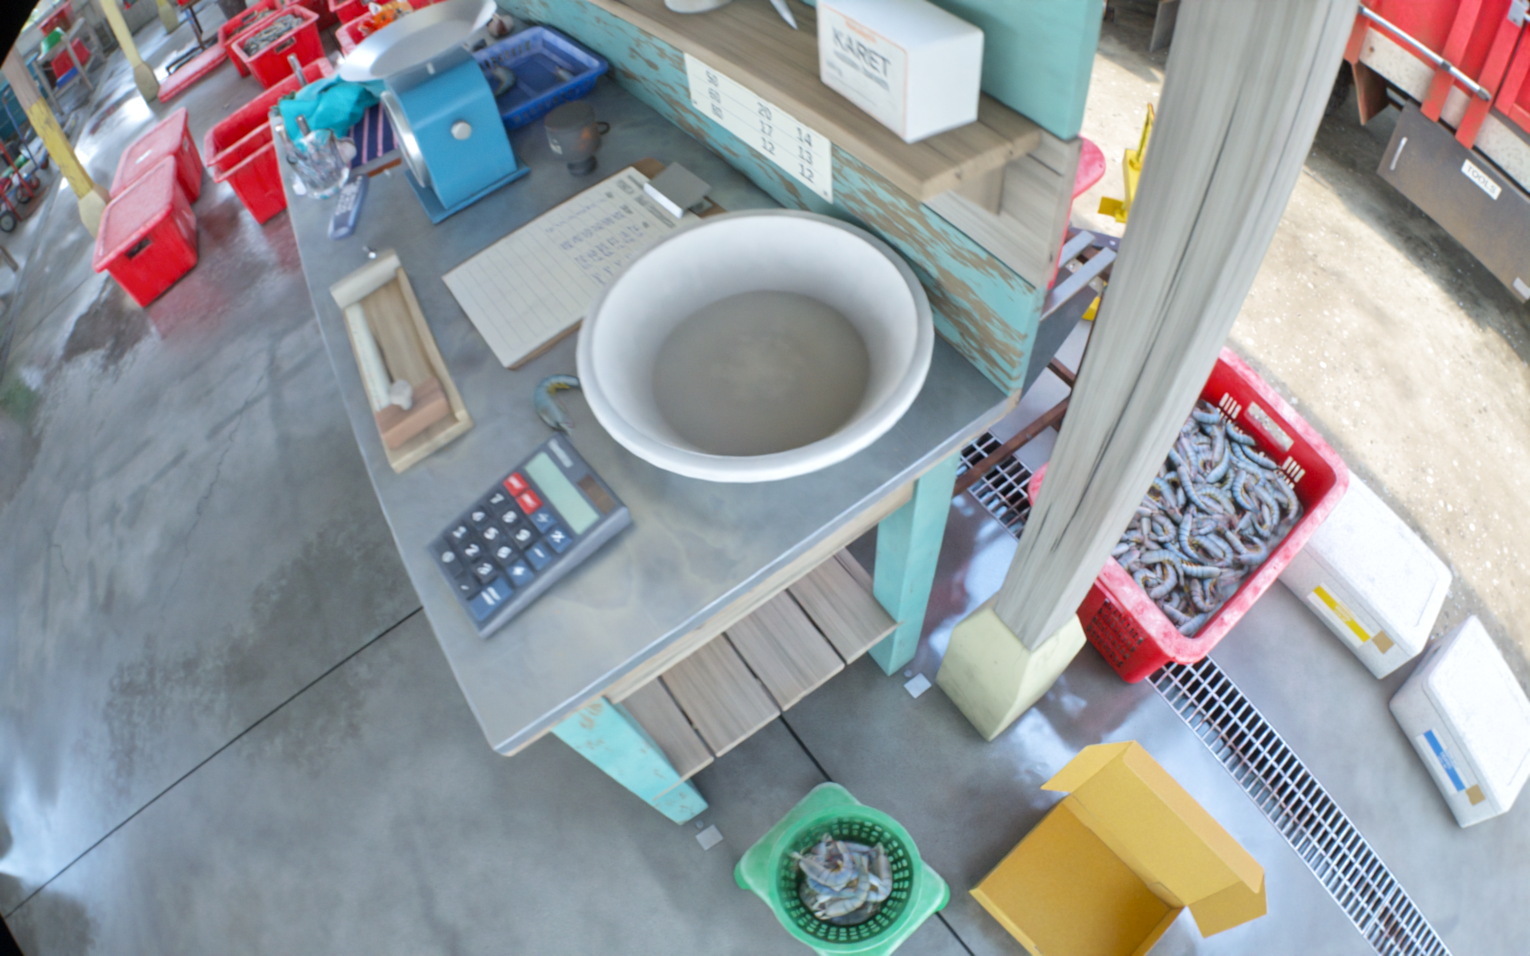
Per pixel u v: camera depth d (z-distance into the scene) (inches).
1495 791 38.91
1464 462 62.03
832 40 19.99
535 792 53.90
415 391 29.98
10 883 45.28
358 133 46.22
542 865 50.91
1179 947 43.91
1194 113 16.09
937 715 55.30
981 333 28.90
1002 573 60.81
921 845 50.38
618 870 50.64
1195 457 54.30
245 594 64.17
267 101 94.88
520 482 27.90
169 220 86.80
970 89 19.32
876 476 28.24
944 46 17.68
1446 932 38.85
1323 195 85.71
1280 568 45.48
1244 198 16.31
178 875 48.91
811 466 25.35
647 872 50.51
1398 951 39.60
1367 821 45.93
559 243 36.13
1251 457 54.41
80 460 76.93
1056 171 20.66
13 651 61.37
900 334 28.96
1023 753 53.17
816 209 34.08
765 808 52.62
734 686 46.72
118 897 46.87
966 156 19.36
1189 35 14.70
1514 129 52.66
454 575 26.45
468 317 34.35
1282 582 57.86
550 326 33.10
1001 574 60.77
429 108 33.87
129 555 67.71
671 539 27.47
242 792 53.59
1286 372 69.56
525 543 26.66
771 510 27.81
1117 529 33.14
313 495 69.73
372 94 47.85
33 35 198.12
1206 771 50.62
